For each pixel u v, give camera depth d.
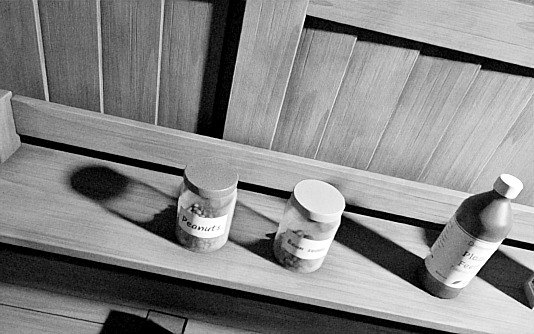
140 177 0.741
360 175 0.711
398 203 0.740
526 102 0.664
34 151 0.738
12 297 0.849
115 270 0.822
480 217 0.567
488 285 0.702
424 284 0.663
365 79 0.671
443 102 0.679
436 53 0.638
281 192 0.823
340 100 0.700
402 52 0.636
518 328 0.641
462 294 0.674
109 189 0.701
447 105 0.680
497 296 0.686
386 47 0.636
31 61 0.696
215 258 0.629
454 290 0.640
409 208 0.744
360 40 0.638
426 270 0.657
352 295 0.626
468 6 0.566
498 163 0.746
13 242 0.594
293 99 0.704
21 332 0.797
